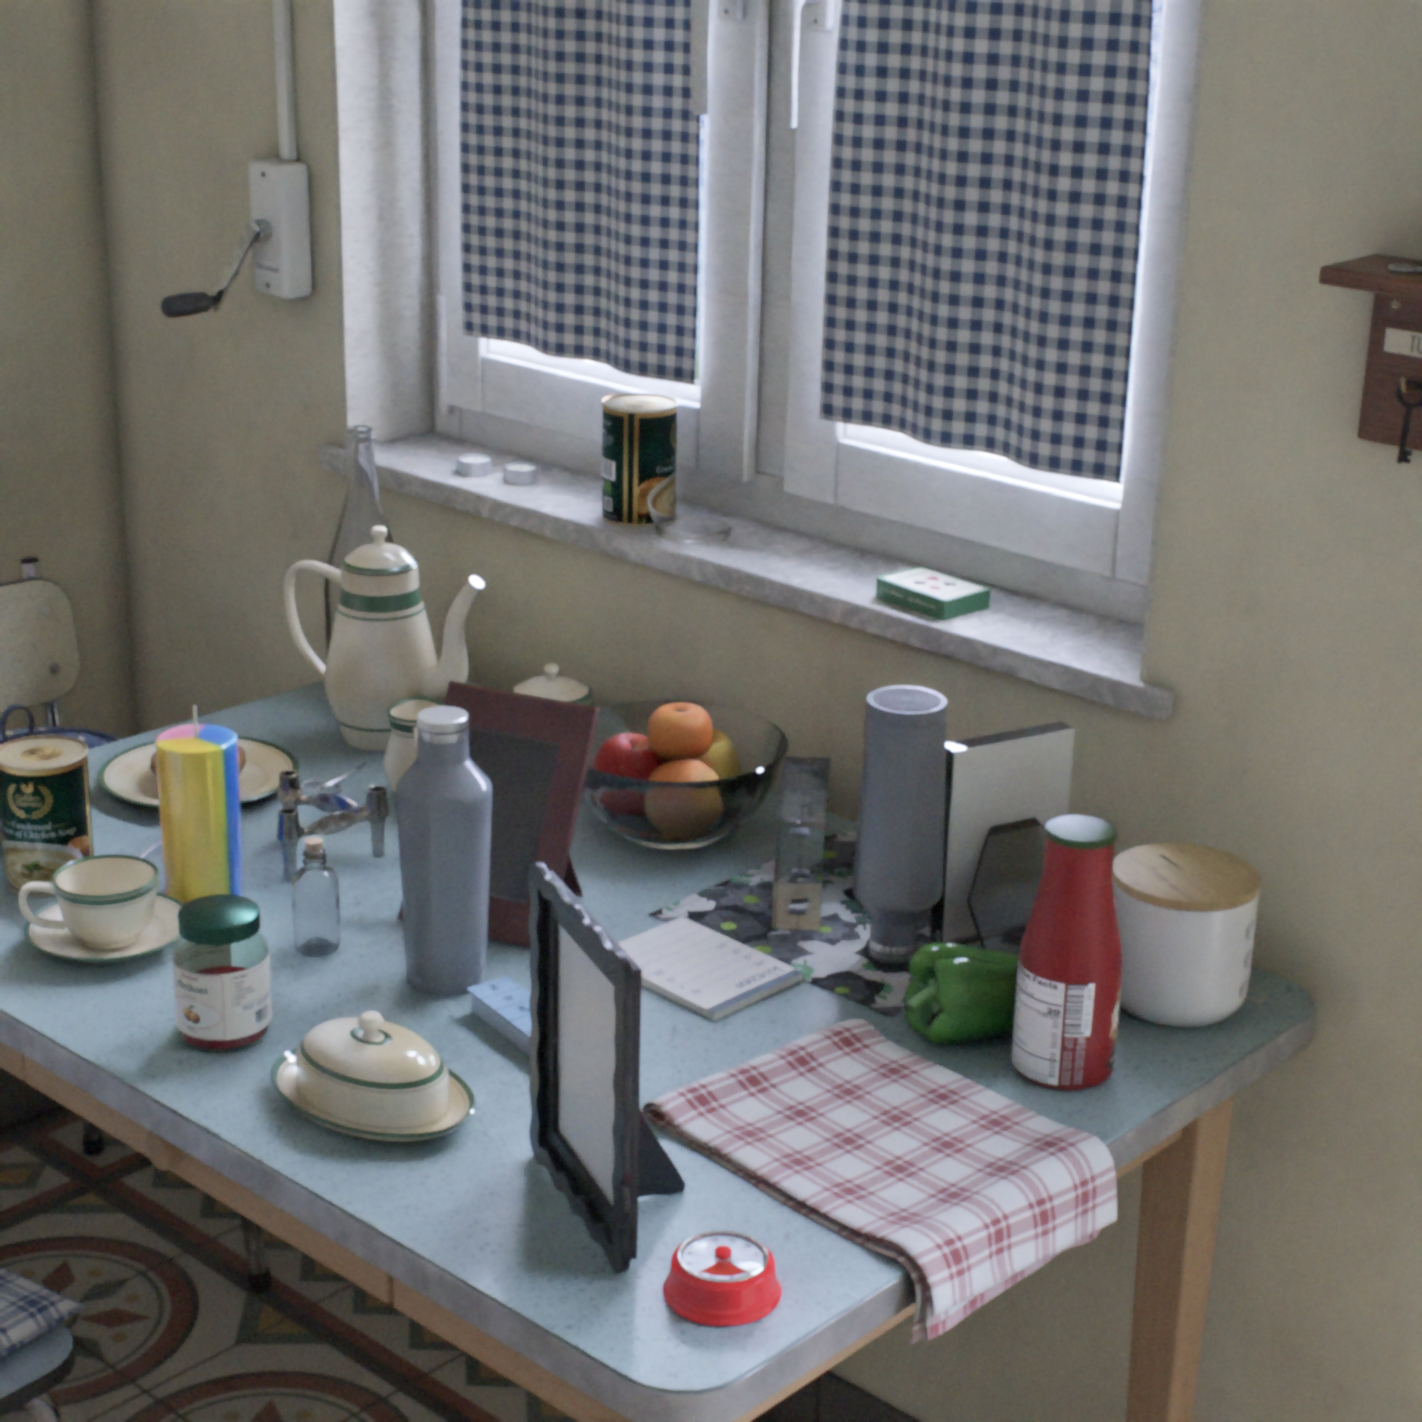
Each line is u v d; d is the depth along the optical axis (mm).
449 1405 2790
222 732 2202
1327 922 2125
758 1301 1638
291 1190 1791
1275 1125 2215
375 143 2794
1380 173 1927
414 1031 2004
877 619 2369
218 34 2852
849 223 2405
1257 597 2094
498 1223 1741
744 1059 1973
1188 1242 2151
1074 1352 2447
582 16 2593
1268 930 2168
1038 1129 1869
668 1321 1636
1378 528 2001
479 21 2682
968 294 2336
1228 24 1984
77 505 3169
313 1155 1821
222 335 2988
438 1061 1862
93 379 3139
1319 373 2003
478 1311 1669
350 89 2750
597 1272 1687
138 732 3330
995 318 2334
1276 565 2074
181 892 2206
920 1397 2612
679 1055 1977
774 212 2525
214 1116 1871
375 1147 1834
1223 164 2017
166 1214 3145
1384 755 2048
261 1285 2985
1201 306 2062
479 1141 1845
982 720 2330
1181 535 2130
